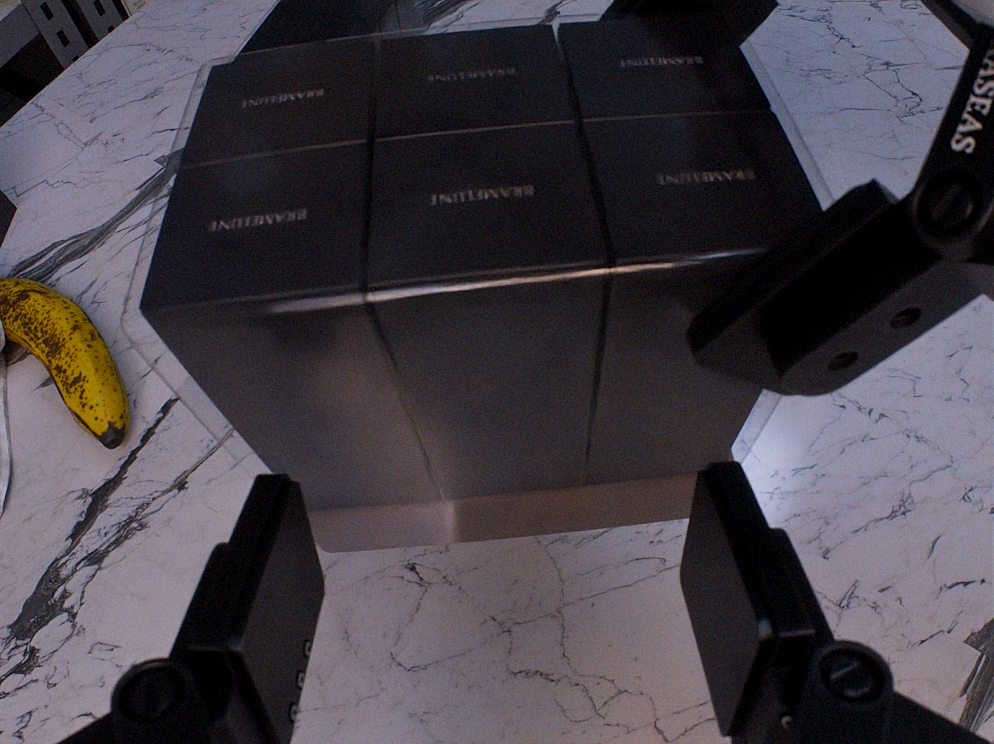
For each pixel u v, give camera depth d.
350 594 0.315
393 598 0.314
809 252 0.093
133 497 0.337
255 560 0.101
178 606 0.313
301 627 0.116
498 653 0.302
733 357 0.110
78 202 0.429
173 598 0.314
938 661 0.290
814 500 0.328
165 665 0.086
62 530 0.329
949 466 0.332
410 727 0.288
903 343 0.100
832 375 0.105
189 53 0.493
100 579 0.318
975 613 0.298
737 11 0.147
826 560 0.315
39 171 0.445
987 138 0.075
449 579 0.317
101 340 0.352
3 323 0.351
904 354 0.362
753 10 0.147
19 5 0.569
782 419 0.348
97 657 0.301
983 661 0.288
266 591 0.100
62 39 0.632
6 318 0.351
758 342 0.107
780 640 0.087
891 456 0.336
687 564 0.128
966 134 0.077
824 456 0.338
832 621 0.302
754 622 0.091
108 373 0.340
